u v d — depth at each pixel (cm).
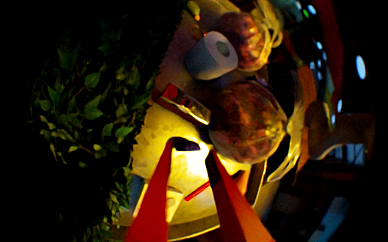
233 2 221.0
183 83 26.3
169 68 24.5
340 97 135.8
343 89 103.7
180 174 23.7
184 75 26.6
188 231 18.3
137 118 11.0
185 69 26.9
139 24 7.6
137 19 7.1
